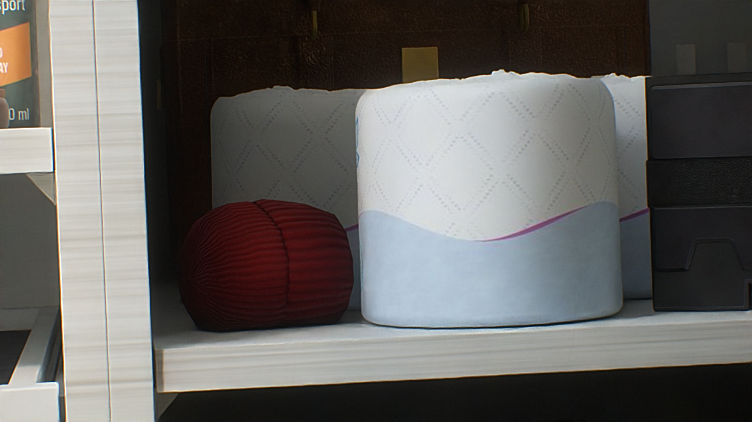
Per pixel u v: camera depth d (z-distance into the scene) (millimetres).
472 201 953
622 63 1354
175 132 1336
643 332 945
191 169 1329
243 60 1320
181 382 922
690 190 1001
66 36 910
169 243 1479
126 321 915
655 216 1007
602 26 1350
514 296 953
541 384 1510
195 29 1323
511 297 953
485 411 1506
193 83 1326
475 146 952
